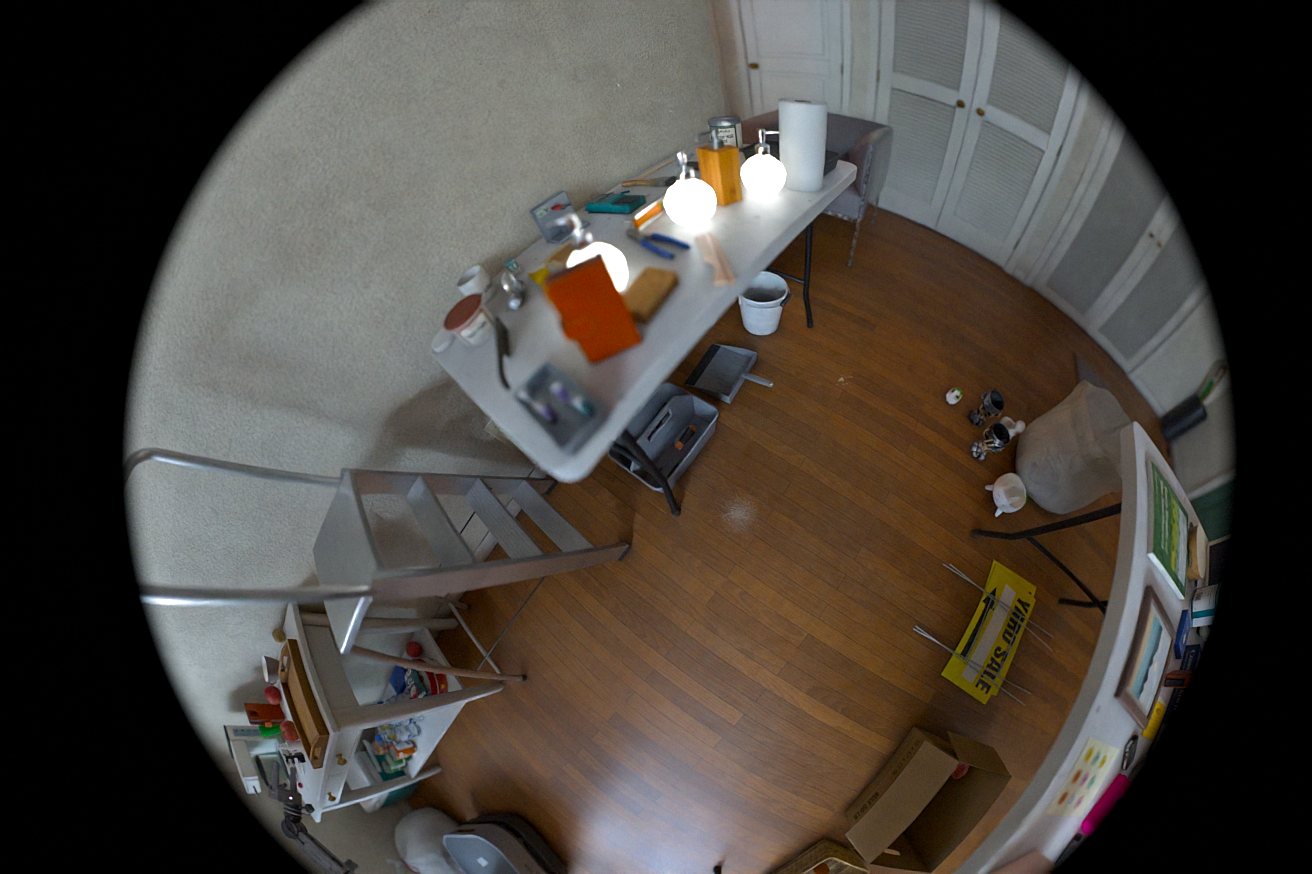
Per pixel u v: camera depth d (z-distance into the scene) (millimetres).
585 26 288
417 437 709
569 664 965
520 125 433
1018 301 1151
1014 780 367
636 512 1136
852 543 954
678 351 463
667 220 591
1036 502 798
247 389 243
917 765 477
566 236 630
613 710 880
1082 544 658
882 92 841
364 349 475
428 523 599
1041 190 623
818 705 777
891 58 587
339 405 472
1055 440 632
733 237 524
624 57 427
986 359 1075
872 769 628
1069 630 556
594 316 378
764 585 965
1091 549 628
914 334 1196
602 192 743
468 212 503
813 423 1135
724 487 1111
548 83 384
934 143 936
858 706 743
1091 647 462
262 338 241
